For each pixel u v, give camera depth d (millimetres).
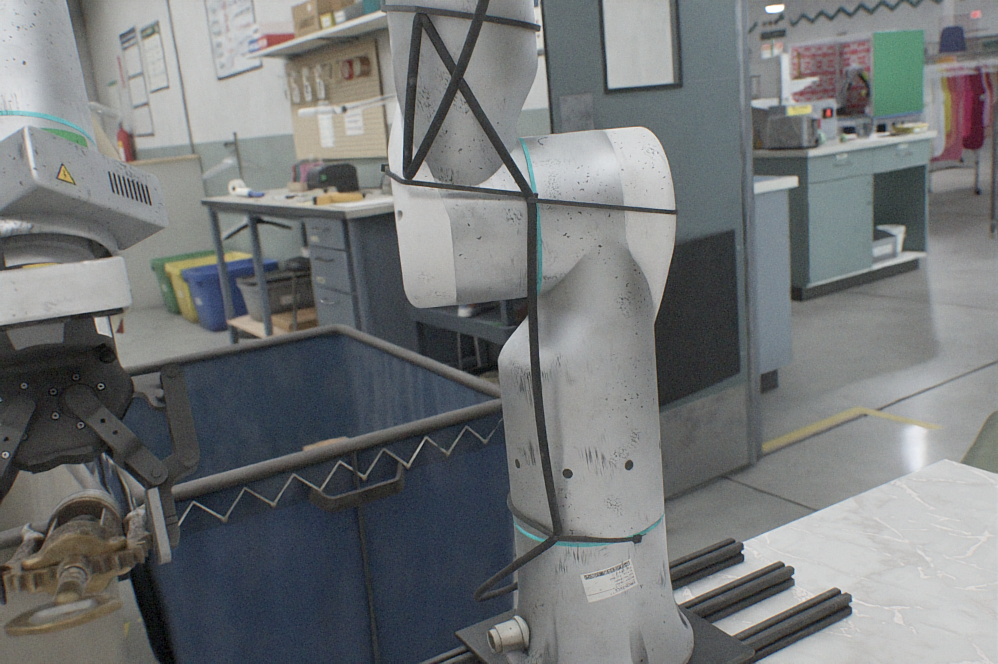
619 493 697
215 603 1441
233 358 2292
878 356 4141
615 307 666
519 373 693
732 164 2801
